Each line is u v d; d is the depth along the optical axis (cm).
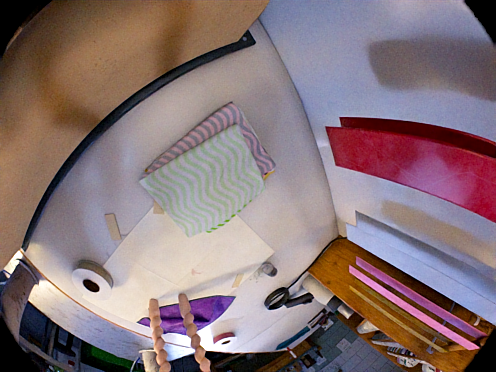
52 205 14.2
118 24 5.2
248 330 50.4
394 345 30.3
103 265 21.2
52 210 14.3
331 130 11.0
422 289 24.3
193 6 7.8
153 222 24.7
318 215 45.6
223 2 8.8
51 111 5.5
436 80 8.4
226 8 9.7
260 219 35.4
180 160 21.8
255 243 36.7
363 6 8.9
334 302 42.4
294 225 41.5
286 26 20.0
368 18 9.9
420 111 13.1
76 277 16.2
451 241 15.0
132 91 14.9
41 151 6.7
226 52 21.1
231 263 35.1
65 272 16.3
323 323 95.5
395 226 29.5
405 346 15.6
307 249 48.4
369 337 77.2
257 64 25.2
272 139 31.2
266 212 35.6
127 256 23.4
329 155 36.7
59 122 7.2
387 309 27.8
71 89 6.1
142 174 22.1
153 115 20.5
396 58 11.4
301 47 21.8
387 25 8.8
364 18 10.3
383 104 17.9
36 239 11.9
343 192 40.8
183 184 23.3
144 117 19.9
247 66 24.6
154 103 20.0
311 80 26.0
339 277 44.6
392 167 8.2
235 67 23.7
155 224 24.9
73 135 10.9
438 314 8.5
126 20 5.4
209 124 22.5
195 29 10.9
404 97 14.2
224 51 20.9
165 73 18.3
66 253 16.5
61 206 15.4
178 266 29.0
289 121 31.9
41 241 12.8
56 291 20.1
